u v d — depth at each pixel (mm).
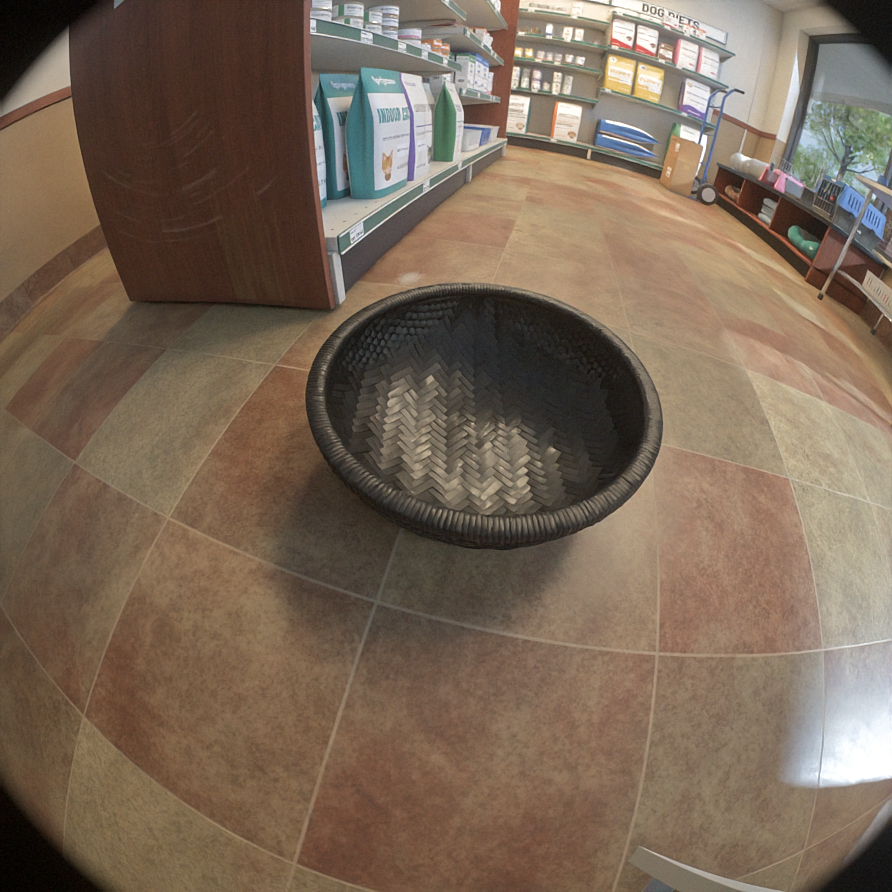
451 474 451
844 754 181
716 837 169
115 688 233
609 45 1806
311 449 466
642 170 2696
